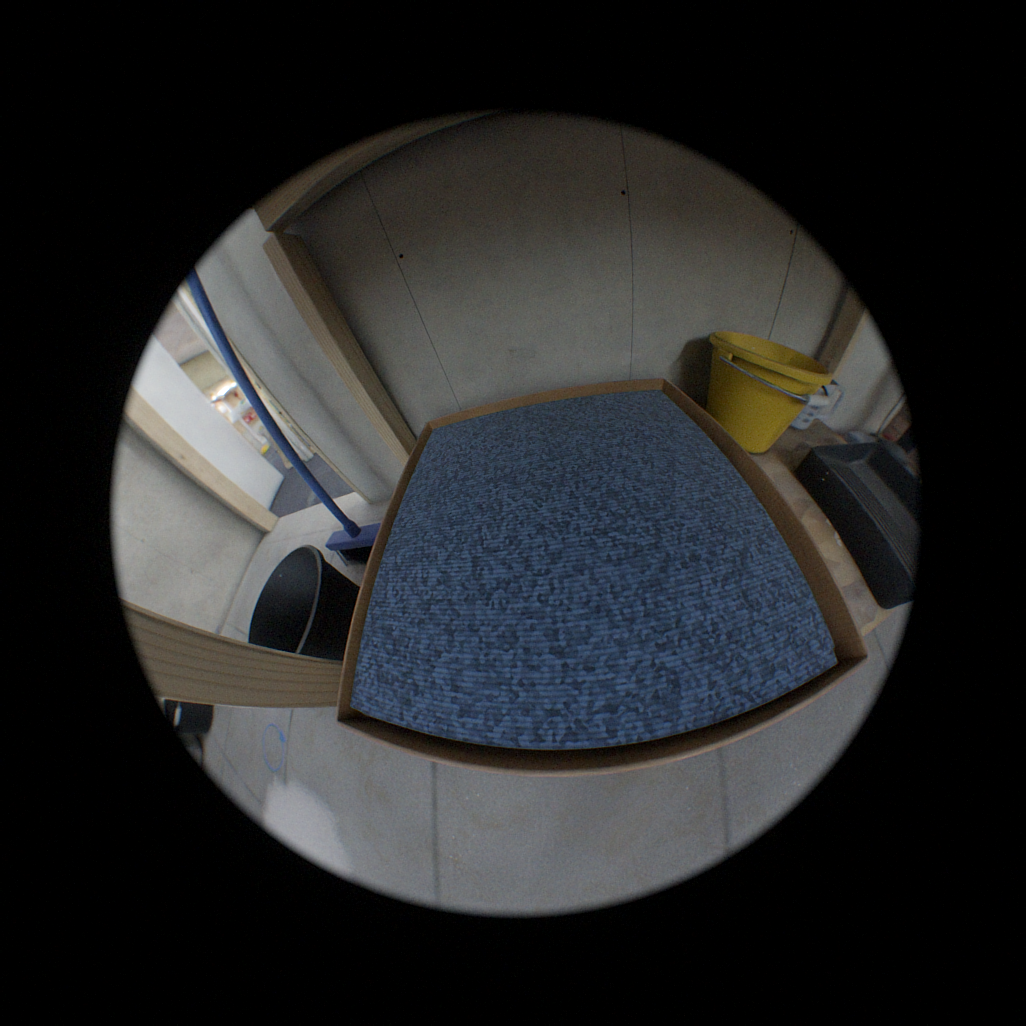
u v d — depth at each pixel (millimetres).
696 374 373
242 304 165
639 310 288
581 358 379
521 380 421
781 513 166
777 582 129
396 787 212
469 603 201
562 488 260
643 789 165
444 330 326
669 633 143
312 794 176
